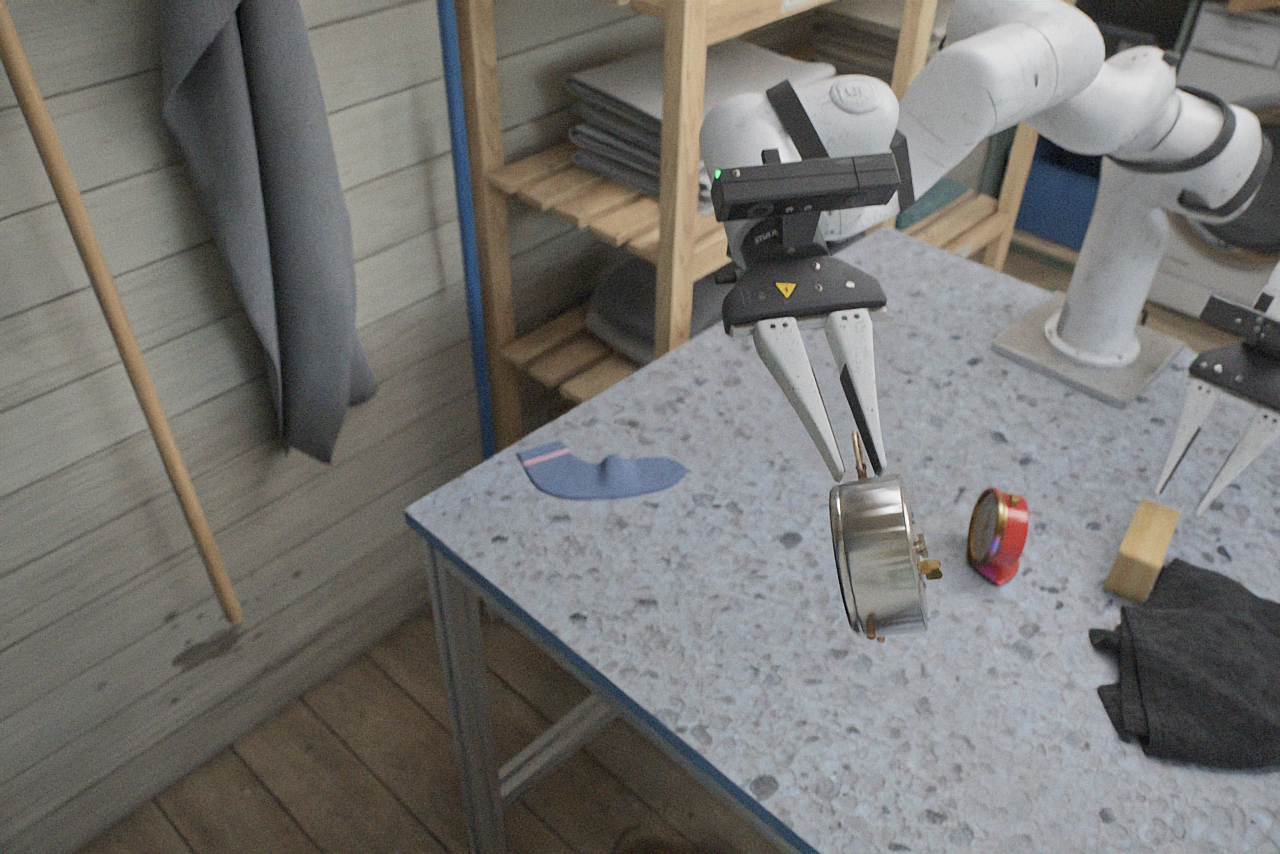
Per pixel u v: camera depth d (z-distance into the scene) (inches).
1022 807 35.15
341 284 55.19
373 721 74.95
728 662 39.72
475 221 68.17
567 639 40.45
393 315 66.53
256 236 51.52
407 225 64.08
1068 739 37.28
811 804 35.10
